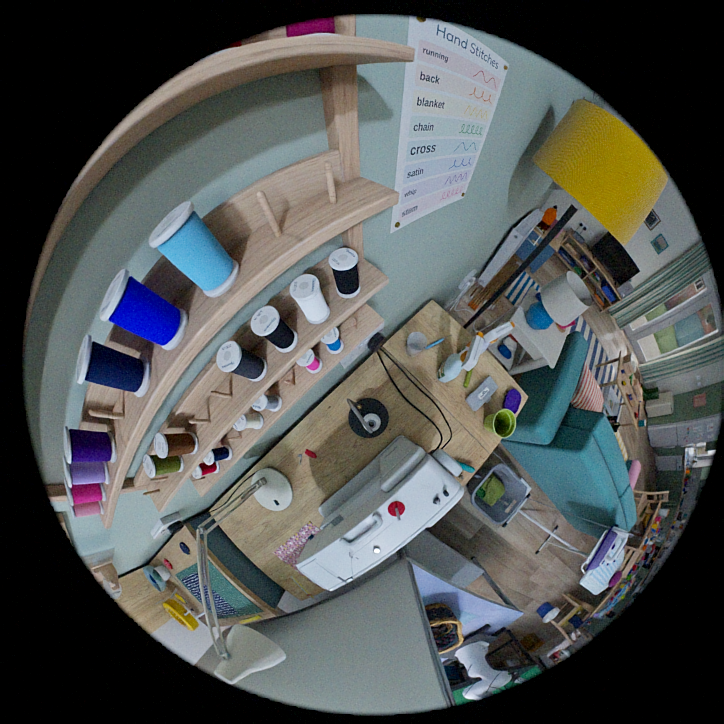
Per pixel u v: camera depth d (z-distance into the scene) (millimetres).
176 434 145
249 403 188
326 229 104
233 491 530
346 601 385
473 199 320
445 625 318
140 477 124
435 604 392
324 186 112
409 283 469
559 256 1753
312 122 66
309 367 281
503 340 1298
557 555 905
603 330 1573
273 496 516
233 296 91
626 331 1570
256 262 96
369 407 607
